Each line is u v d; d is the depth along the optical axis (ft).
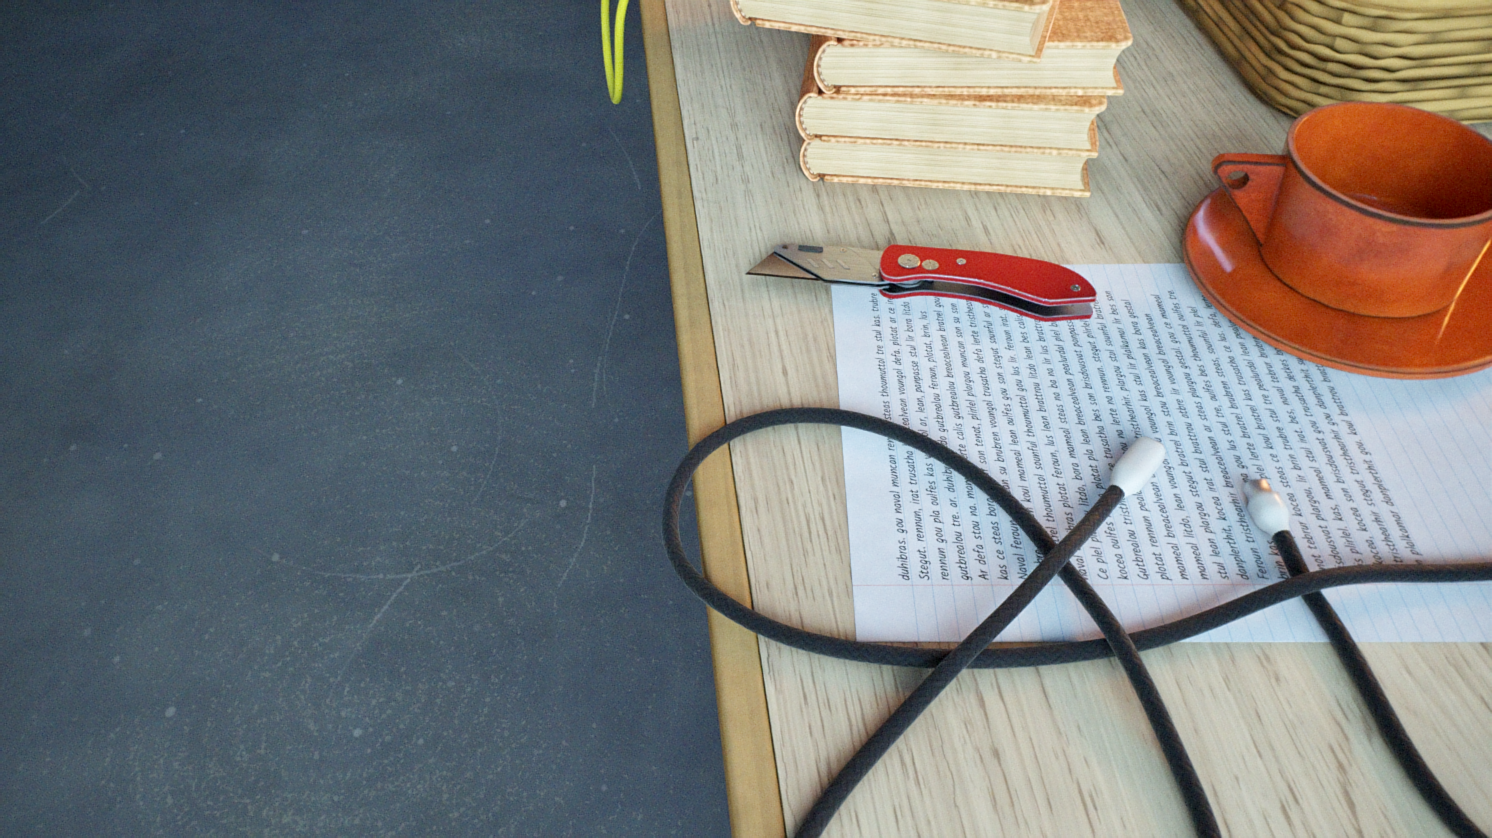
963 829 1.168
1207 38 2.315
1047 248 1.843
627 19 7.770
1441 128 1.692
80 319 5.669
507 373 5.311
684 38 2.373
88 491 4.860
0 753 4.002
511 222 6.151
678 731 3.994
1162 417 1.569
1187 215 1.895
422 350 5.440
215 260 5.981
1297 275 1.668
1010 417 1.577
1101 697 1.270
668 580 4.453
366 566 4.539
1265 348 1.661
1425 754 1.212
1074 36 1.784
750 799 1.196
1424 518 1.434
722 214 1.931
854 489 1.492
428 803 3.830
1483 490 1.463
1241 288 1.698
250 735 4.026
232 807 3.838
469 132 6.804
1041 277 1.721
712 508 1.477
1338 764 1.207
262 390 5.273
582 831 3.748
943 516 1.456
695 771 3.887
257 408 5.190
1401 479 1.480
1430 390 1.592
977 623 1.341
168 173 6.576
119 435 5.091
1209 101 2.145
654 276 5.791
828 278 1.757
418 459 4.941
